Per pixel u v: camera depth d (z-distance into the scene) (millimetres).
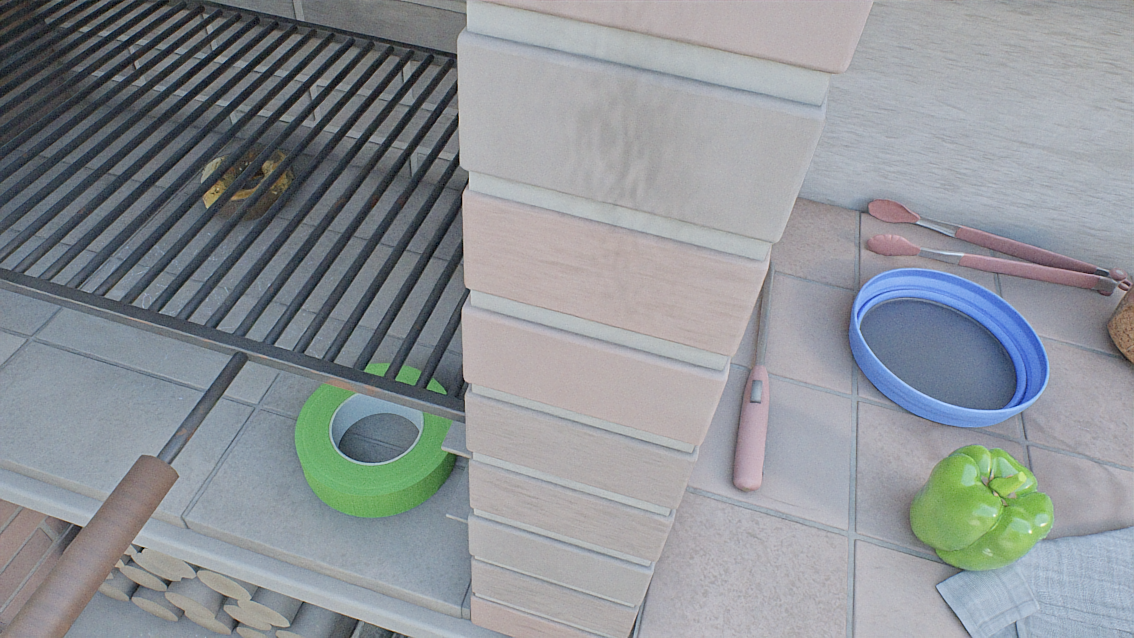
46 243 563
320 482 625
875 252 838
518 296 320
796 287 794
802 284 798
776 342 739
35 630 373
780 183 246
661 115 241
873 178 863
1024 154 795
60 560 398
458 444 484
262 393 726
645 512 415
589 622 538
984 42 730
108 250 563
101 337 756
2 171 614
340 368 504
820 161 867
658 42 228
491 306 334
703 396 330
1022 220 848
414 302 821
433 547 633
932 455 661
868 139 832
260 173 934
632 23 224
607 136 252
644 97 238
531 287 314
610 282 300
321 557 620
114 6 818
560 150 261
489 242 303
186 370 737
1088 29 697
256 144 990
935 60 754
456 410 488
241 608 1154
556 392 358
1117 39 696
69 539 1250
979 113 778
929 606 567
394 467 639
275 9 847
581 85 241
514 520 462
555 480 421
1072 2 685
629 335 322
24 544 1160
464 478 568
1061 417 701
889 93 790
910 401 677
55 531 1215
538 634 582
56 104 1014
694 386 327
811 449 657
